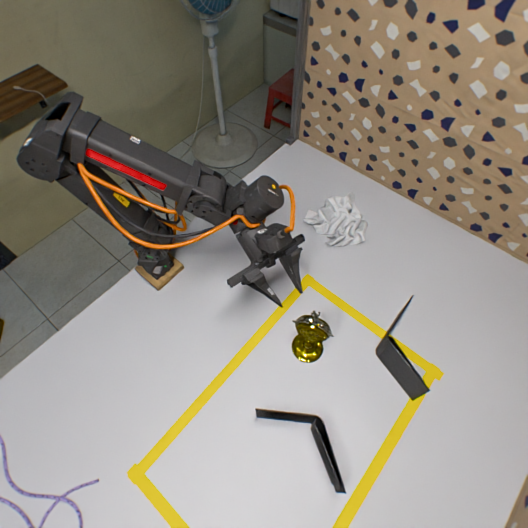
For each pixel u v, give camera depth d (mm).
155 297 824
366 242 890
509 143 700
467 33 629
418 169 879
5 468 646
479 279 828
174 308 809
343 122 940
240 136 2200
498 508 601
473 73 663
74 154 522
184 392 712
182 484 630
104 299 825
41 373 739
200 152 2143
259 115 2364
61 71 1492
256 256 640
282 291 824
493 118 691
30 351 1556
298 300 811
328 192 980
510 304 793
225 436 669
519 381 707
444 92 720
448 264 851
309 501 612
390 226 914
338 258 867
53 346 769
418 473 630
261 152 2177
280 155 1061
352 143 966
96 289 1709
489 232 861
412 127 817
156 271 809
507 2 567
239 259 873
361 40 765
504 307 790
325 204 917
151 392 714
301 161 1045
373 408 688
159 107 1976
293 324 781
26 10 1290
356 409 687
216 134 2209
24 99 1284
